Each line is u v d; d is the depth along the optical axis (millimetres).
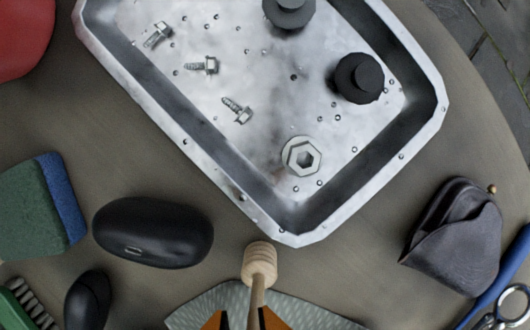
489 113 149
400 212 169
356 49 148
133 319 205
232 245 182
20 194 152
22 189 151
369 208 170
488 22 752
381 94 152
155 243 130
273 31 150
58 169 171
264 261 155
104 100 167
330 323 186
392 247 175
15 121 176
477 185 156
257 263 155
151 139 171
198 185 175
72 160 178
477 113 150
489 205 140
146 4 150
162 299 197
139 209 147
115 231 131
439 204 157
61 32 159
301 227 159
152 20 152
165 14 151
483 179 159
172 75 159
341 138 160
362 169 156
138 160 174
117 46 150
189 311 193
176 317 195
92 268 197
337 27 146
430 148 159
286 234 154
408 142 139
